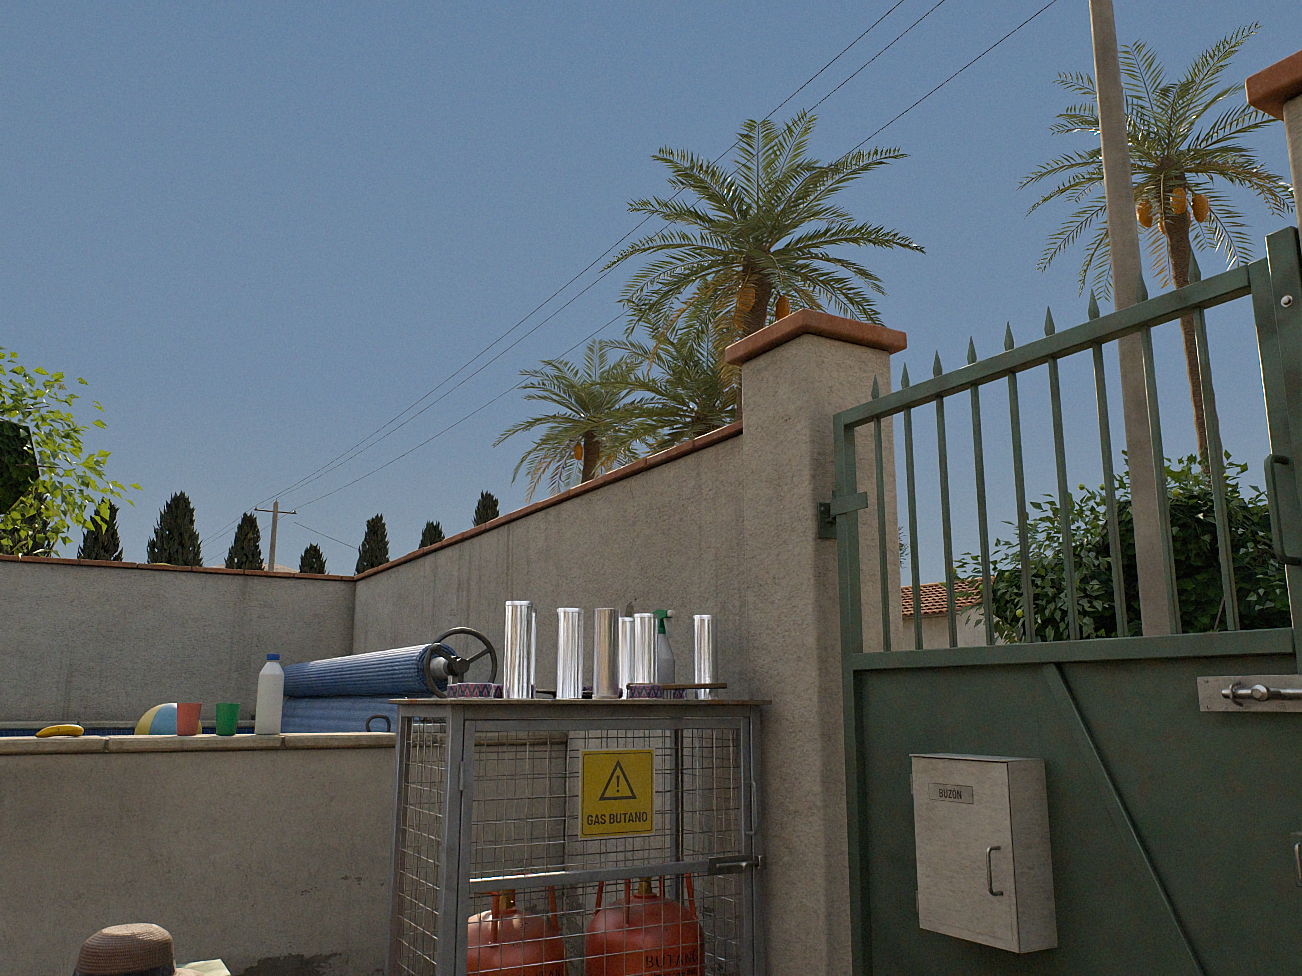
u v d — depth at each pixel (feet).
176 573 20.135
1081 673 6.344
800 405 8.731
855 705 7.979
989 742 6.904
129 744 9.971
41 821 9.564
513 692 7.620
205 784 10.300
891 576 8.775
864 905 7.693
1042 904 6.287
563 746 12.282
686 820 9.886
